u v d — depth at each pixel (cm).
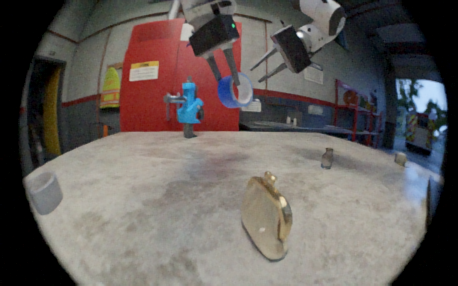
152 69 96.6
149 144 50.6
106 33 107.3
